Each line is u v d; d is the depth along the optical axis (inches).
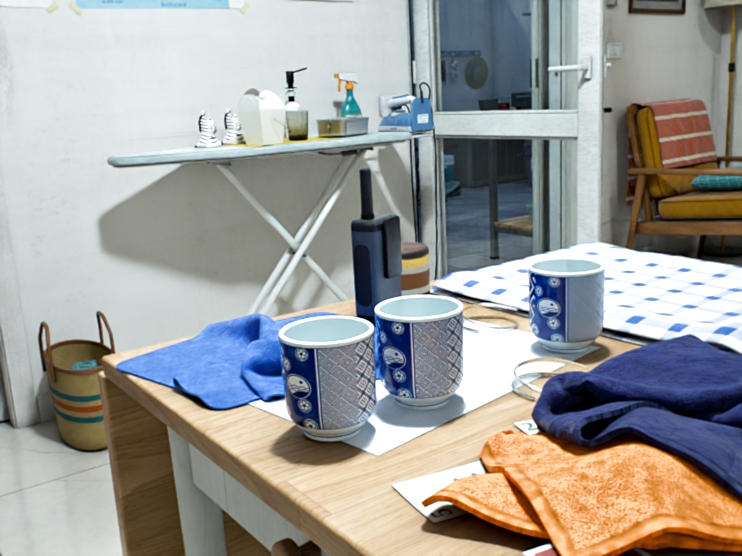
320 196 116.99
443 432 25.51
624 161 166.78
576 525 18.19
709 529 17.91
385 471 23.13
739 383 23.84
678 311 35.26
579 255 46.47
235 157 99.69
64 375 93.58
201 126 105.81
